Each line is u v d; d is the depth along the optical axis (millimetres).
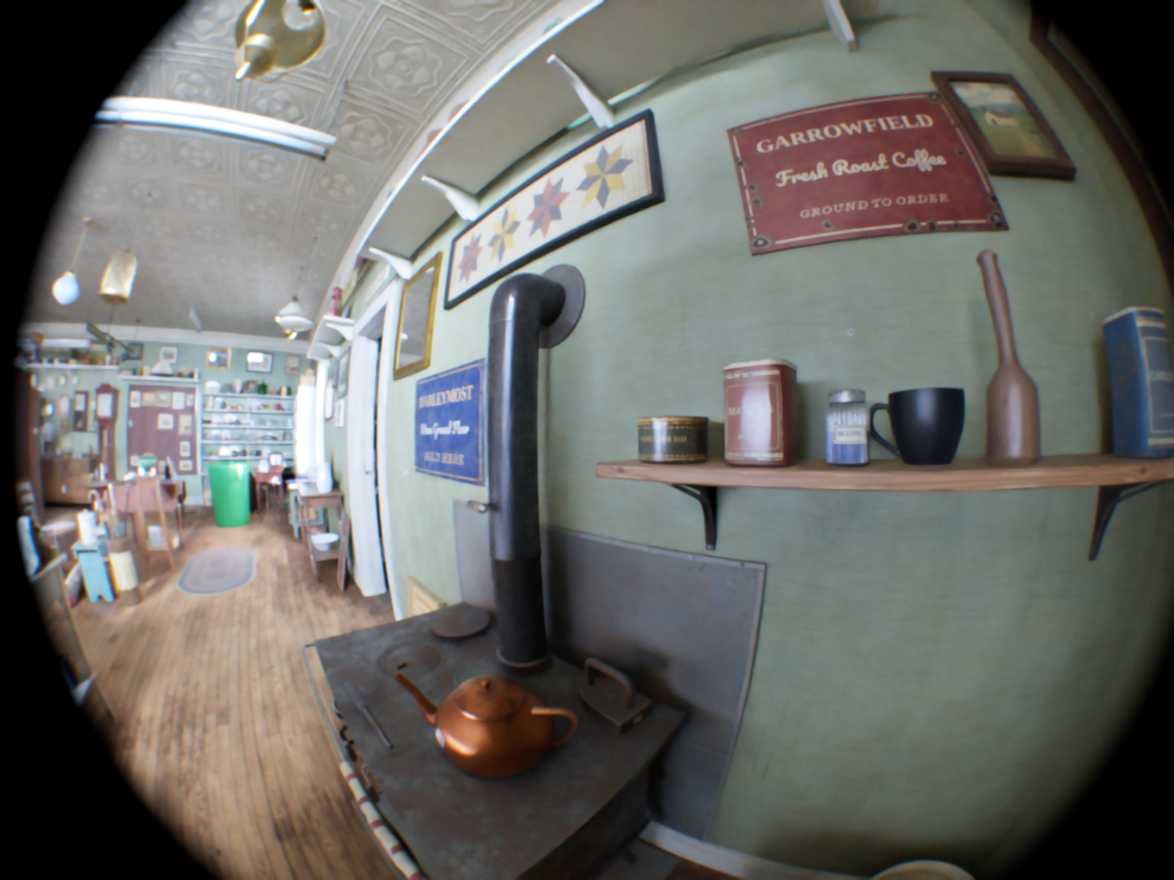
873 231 389
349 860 273
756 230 507
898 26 240
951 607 312
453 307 1133
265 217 1642
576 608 740
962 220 292
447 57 948
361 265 2440
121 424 1903
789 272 484
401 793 266
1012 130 172
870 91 338
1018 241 238
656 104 628
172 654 602
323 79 786
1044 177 167
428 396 1212
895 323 388
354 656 579
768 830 399
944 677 292
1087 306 166
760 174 493
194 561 1608
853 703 378
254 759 438
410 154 1573
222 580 1558
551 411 800
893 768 295
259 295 2855
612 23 433
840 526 436
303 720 771
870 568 402
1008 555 264
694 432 445
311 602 1779
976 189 263
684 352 601
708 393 573
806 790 383
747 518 527
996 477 193
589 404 731
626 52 520
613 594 678
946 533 335
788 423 364
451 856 184
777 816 399
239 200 1310
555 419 791
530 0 714
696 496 499
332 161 1410
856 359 427
